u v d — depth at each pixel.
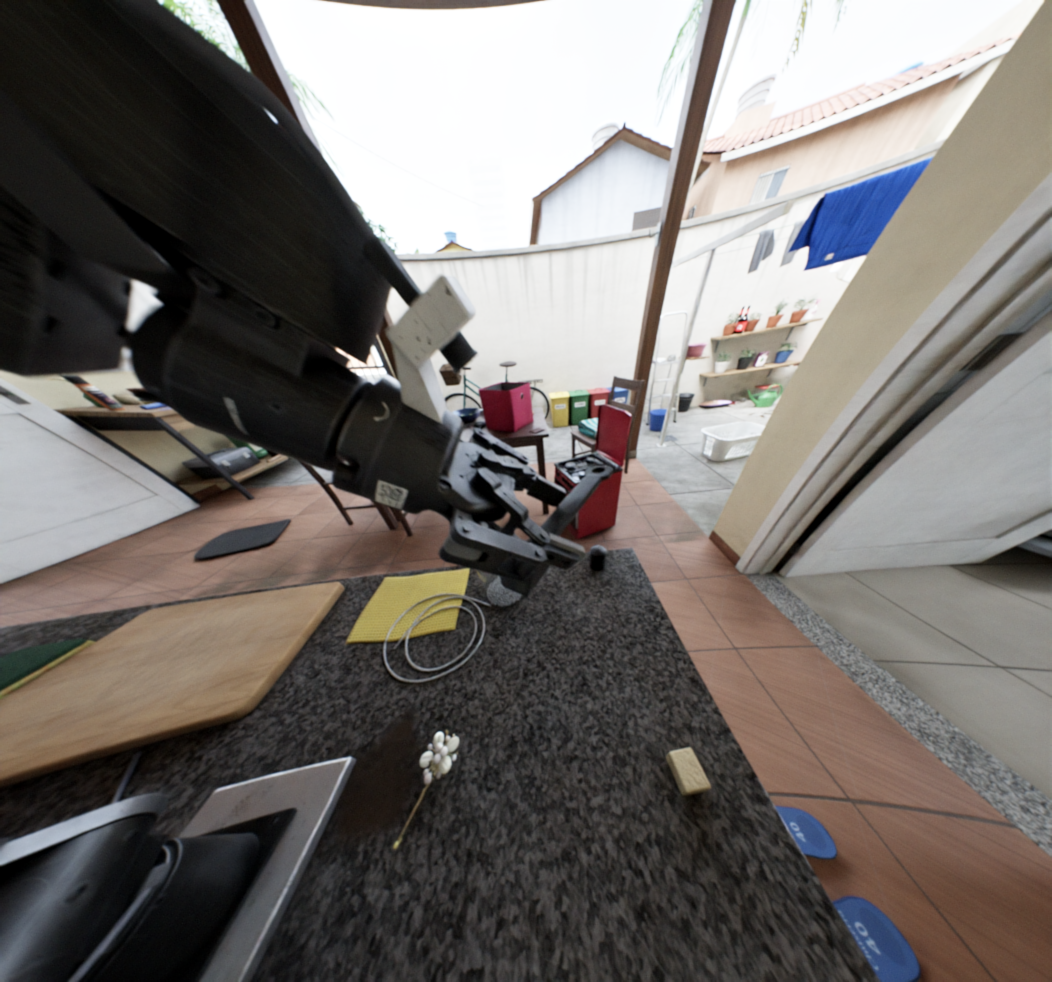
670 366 3.709
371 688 0.409
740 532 1.548
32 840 0.221
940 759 0.990
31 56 0.087
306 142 0.091
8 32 0.085
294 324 0.120
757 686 1.118
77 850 0.224
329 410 0.123
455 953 0.256
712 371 4.053
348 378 0.132
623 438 1.589
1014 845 0.889
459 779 0.323
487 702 0.378
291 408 0.118
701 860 0.275
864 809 0.901
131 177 0.094
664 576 1.586
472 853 0.285
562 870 0.274
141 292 2.844
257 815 0.318
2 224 0.091
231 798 0.332
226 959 0.266
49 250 0.095
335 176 0.094
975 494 1.244
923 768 0.972
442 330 0.111
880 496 1.181
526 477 0.234
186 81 0.093
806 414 1.155
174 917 0.249
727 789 0.305
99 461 2.345
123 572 2.050
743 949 0.251
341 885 0.287
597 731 0.344
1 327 0.096
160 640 0.500
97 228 0.093
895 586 1.466
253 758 0.368
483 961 0.252
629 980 0.243
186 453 2.831
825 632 1.283
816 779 0.935
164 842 0.255
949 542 1.431
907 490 1.189
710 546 1.759
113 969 0.230
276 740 0.378
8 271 0.093
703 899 0.263
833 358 1.066
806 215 3.235
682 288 3.437
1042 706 1.113
